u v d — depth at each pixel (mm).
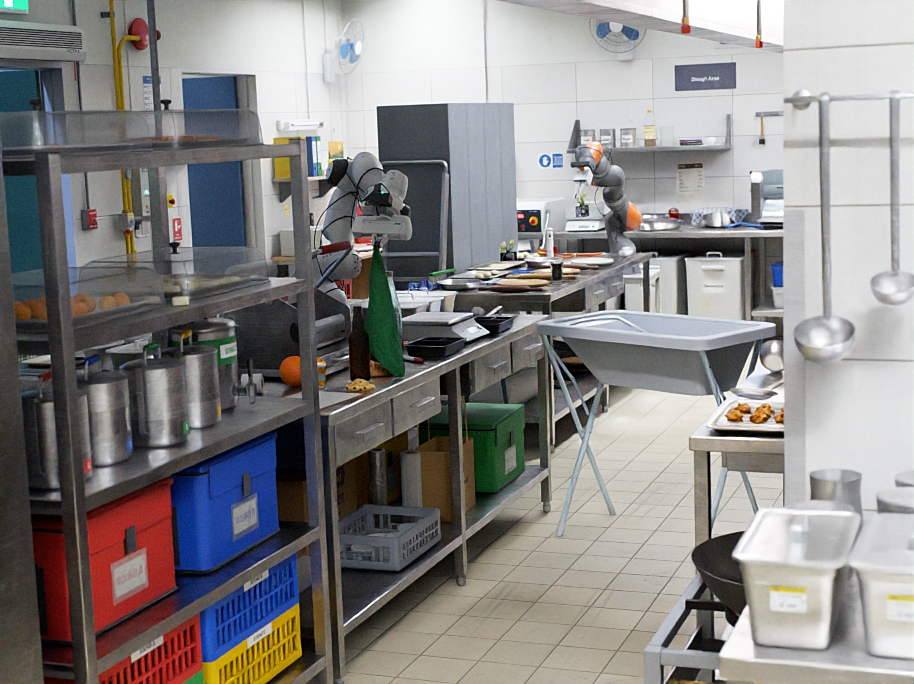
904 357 2890
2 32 7831
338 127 12117
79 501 3226
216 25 10269
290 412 4157
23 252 8860
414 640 4963
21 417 3121
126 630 3495
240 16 10580
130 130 3532
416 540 5183
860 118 2853
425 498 5664
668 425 8223
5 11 8072
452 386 5409
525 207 11196
